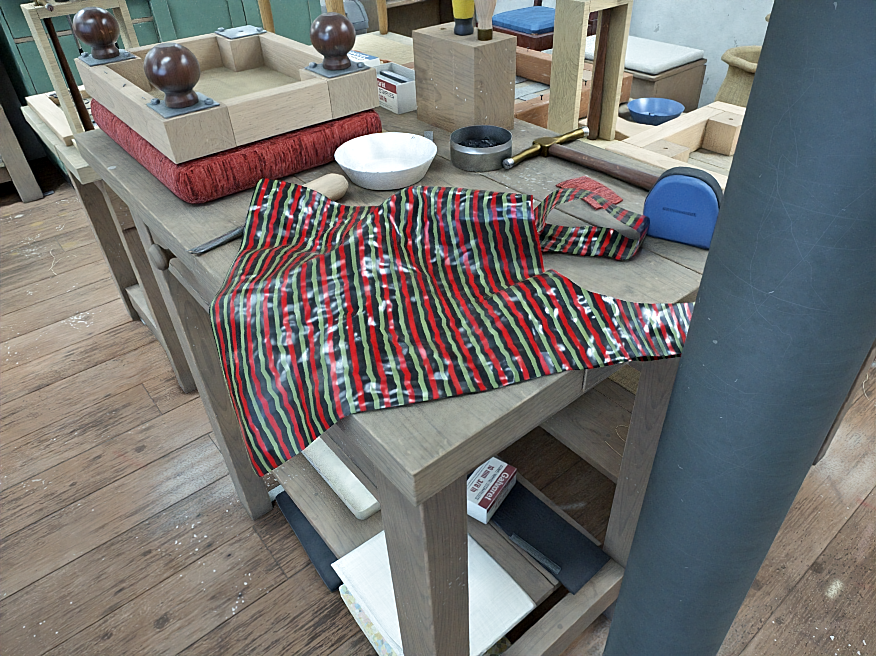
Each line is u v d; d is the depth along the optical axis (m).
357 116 0.768
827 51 0.289
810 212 0.327
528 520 1.100
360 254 0.520
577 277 0.559
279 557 1.283
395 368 0.449
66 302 2.052
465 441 0.411
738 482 0.451
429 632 0.619
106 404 1.660
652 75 2.562
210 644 1.146
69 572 1.271
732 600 0.552
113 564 1.282
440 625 0.615
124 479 1.457
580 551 1.047
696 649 0.602
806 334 0.366
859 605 1.166
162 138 0.651
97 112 0.840
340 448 0.612
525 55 1.592
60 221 2.516
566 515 1.108
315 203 0.652
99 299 2.059
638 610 0.614
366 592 1.000
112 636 1.163
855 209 0.316
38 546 1.322
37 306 2.039
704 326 0.417
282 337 0.487
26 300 2.068
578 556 1.040
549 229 0.627
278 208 0.629
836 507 1.336
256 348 0.488
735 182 0.365
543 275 0.520
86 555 1.301
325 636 1.151
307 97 0.712
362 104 0.762
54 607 1.213
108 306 2.025
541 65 1.565
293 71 0.872
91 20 0.783
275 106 0.692
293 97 0.701
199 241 0.632
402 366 0.451
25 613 1.205
